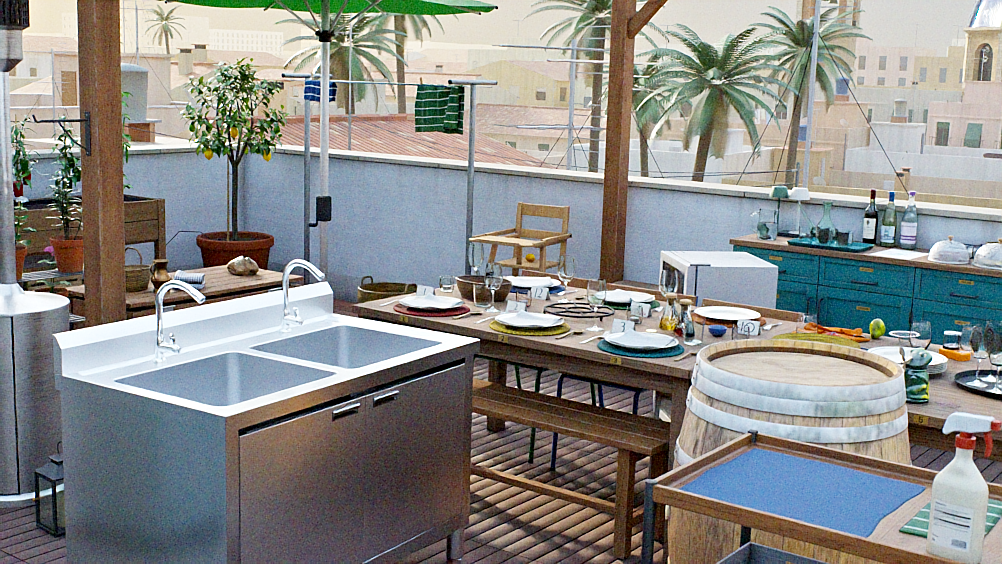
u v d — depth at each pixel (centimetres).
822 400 320.5
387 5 755.5
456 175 830.3
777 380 339.0
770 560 280.6
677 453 352.2
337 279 911.0
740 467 265.9
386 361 384.9
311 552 355.3
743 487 253.0
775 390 323.3
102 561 354.9
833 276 626.3
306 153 866.2
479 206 821.5
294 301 432.3
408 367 382.6
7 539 440.4
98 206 440.8
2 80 463.6
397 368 377.7
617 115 724.2
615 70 721.3
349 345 438.7
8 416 467.1
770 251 645.0
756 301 581.1
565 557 441.8
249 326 414.5
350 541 370.5
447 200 837.7
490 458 551.8
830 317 629.9
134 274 598.9
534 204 763.5
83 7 432.2
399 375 379.1
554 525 472.2
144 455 338.3
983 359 445.1
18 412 468.2
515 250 770.7
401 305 508.0
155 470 336.5
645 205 743.5
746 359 363.1
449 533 417.0
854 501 246.5
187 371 377.3
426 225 852.0
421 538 402.9
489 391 494.1
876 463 266.5
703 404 340.2
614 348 441.0
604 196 736.5
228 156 878.8
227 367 391.8
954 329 592.0
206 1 720.0
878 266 610.5
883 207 651.7
